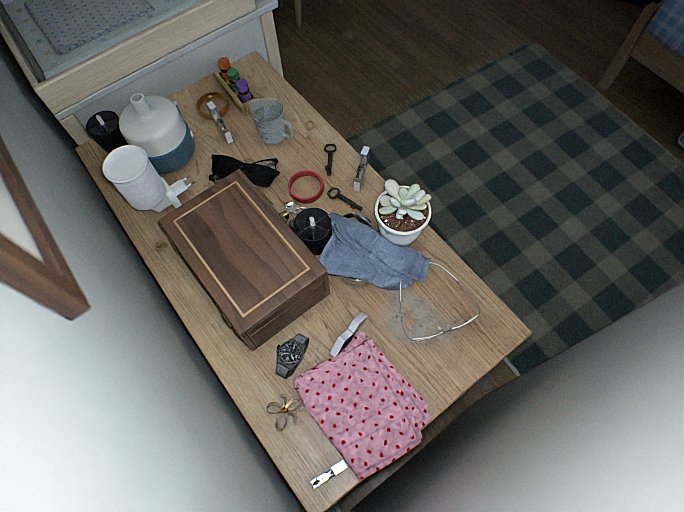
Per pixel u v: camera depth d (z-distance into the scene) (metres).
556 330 1.665
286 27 2.381
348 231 0.825
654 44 1.846
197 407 0.579
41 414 0.230
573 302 1.709
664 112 2.106
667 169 1.961
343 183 0.930
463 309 0.813
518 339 0.788
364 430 0.713
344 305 0.819
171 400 0.485
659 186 1.924
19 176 0.405
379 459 0.697
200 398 0.633
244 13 1.086
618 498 0.218
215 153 0.967
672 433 0.233
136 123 0.849
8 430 0.196
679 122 2.080
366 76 2.221
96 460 0.252
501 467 0.456
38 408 0.231
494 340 0.788
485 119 2.089
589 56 2.266
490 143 2.030
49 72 0.941
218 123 0.945
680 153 2.003
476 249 1.809
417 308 0.814
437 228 1.852
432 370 0.768
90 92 0.985
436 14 2.409
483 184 1.938
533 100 2.135
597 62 2.247
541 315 1.690
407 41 2.322
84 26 1.050
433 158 1.999
